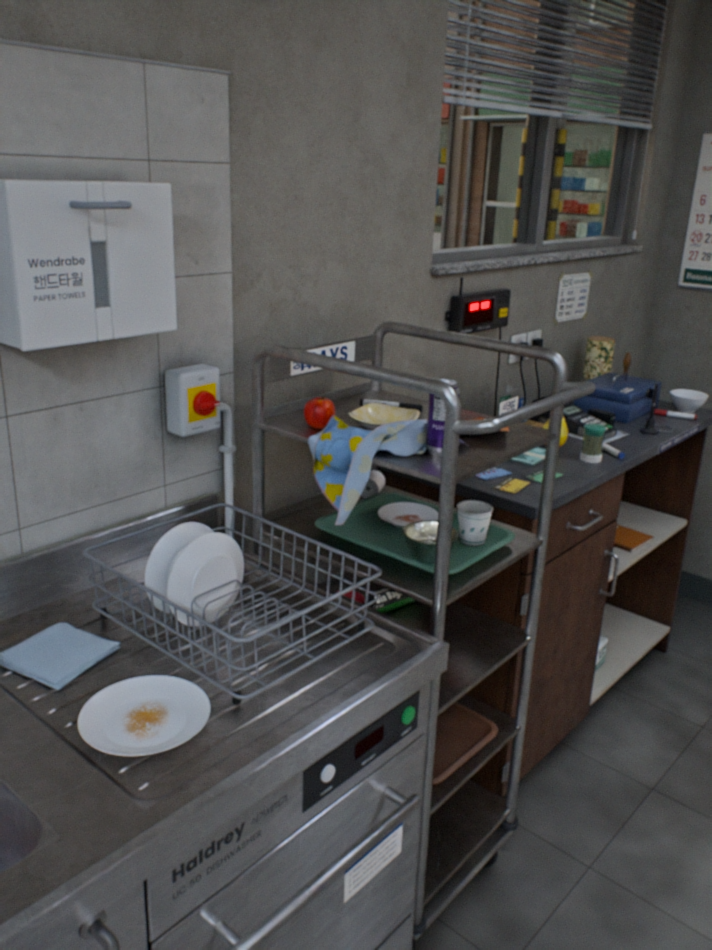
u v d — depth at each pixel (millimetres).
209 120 1596
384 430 1636
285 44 1697
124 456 1640
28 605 1545
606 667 2848
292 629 1523
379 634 1520
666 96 3042
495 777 2258
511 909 2042
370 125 1937
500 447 1639
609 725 2734
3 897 952
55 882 973
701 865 2195
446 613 1989
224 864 1184
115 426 1607
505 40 2267
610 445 2440
